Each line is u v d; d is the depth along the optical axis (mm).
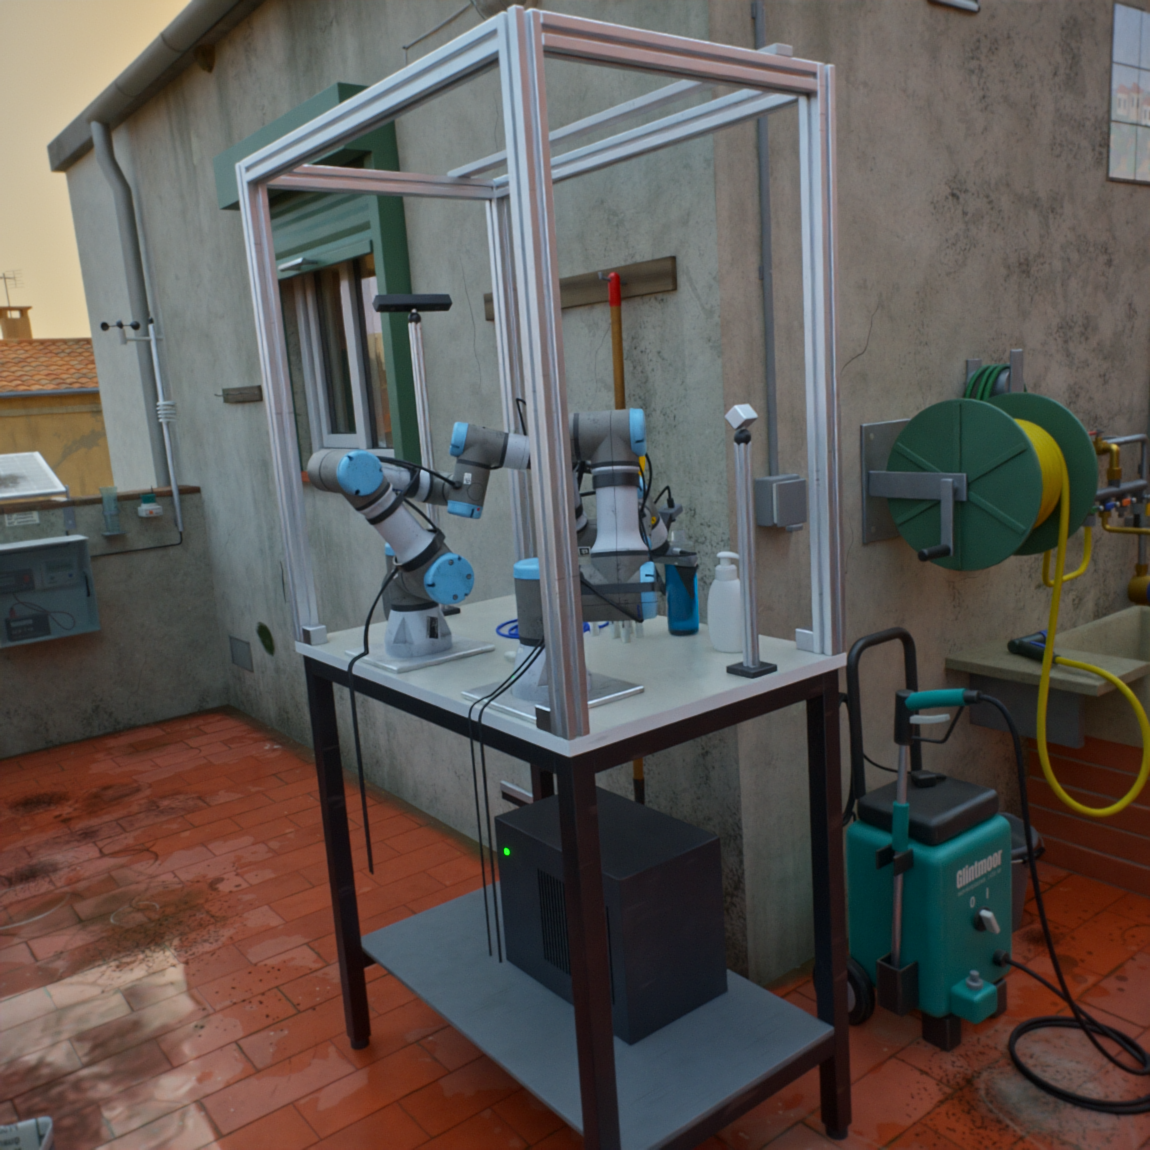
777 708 1726
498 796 3195
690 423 2276
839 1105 1940
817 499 1757
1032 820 2957
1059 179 2865
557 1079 1817
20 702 4549
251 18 3648
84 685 4696
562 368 1380
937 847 2119
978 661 2713
